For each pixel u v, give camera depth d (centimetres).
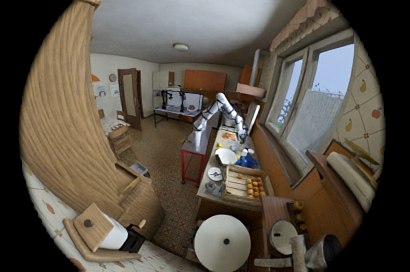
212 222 46.0
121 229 16.1
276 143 84.2
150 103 395.3
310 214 21.3
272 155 75.8
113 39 97.2
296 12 26.1
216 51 189.1
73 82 12.8
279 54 79.9
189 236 82.3
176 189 141.0
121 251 14.0
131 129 287.2
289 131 70.2
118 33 84.6
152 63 324.1
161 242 69.9
